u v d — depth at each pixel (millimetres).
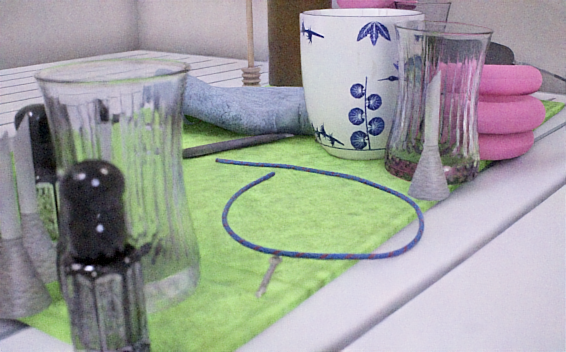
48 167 303
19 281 258
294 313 272
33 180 283
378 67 430
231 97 529
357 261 318
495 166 465
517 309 271
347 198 392
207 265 306
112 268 211
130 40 1147
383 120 444
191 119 596
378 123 444
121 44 1135
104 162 212
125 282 214
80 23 1066
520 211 386
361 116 441
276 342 251
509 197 403
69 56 1061
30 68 957
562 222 362
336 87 438
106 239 211
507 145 451
